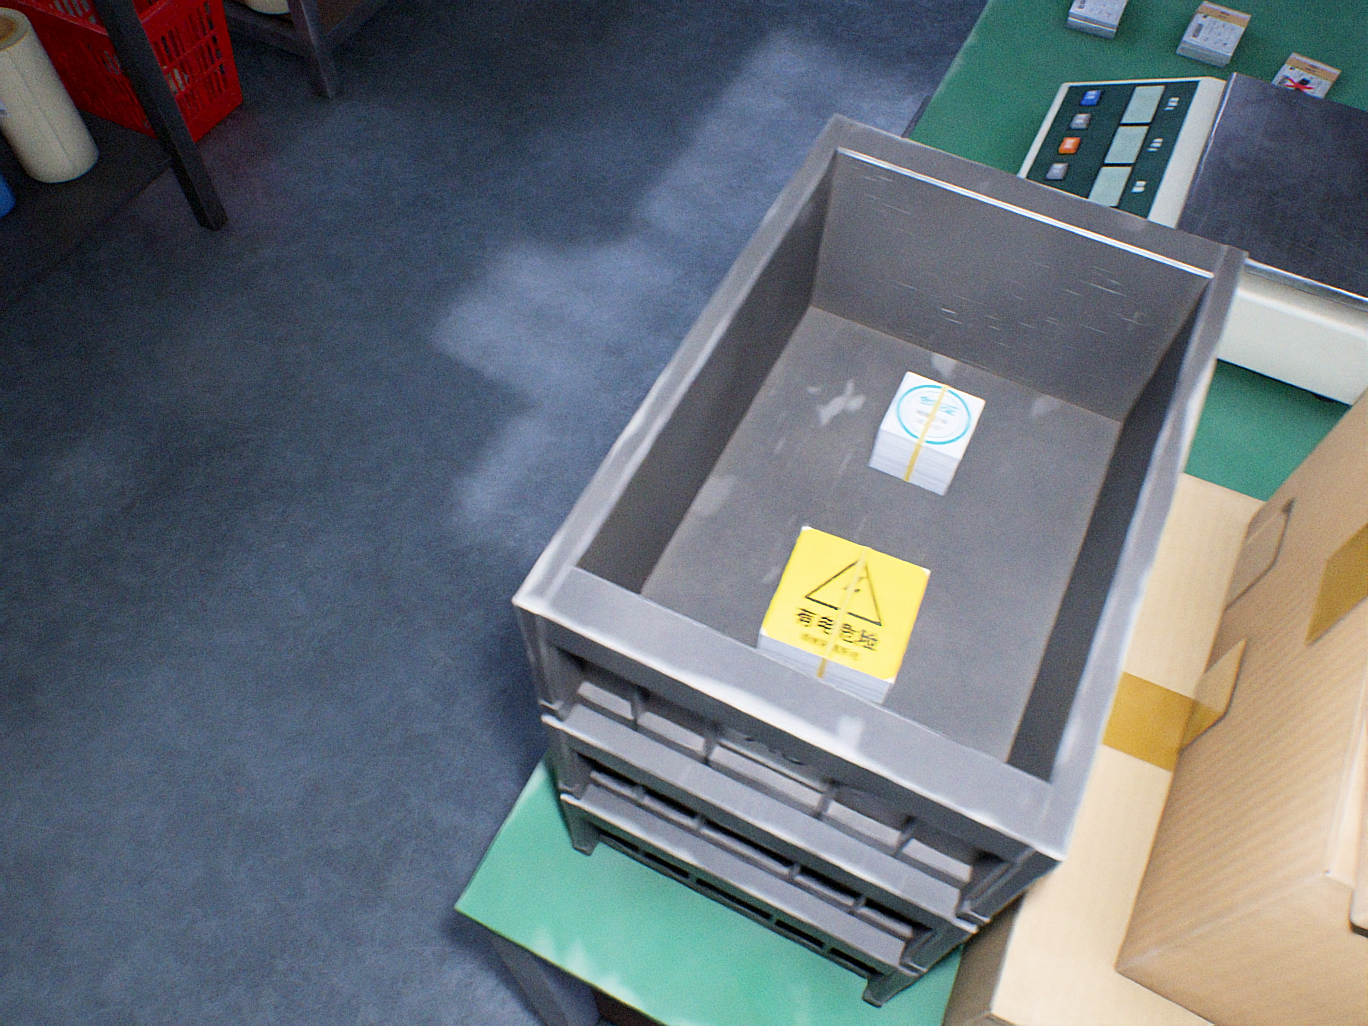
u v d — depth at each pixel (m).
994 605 0.503
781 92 2.329
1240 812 0.459
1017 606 0.503
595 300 1.991
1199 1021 0.517
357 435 1.812
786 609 0.472
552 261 2.041
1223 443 0.853
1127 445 0.508
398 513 1.732
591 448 1.811
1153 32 1.142
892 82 2.358
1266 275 0.815
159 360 1.886
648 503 0.450
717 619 0.495
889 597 0.476
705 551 0.514
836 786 0.410
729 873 0.548
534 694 1.573
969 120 1.056
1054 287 0.515
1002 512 0.531
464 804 1.484
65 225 1.812
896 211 0.522
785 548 0.516
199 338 1.915
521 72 2.340
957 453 0.510
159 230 2.055
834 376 0.574
